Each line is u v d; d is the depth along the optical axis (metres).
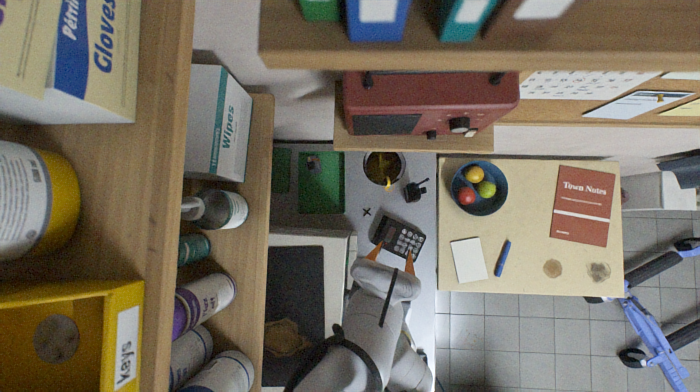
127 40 0.271
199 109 0.436
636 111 0.623
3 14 0.178
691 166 1.004
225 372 0.463
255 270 0.544
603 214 1.082
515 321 1.775
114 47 0.257
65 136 0.282
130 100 0.274
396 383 0.595
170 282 0.278
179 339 0.472
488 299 1.791
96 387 0.259
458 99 0.401
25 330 0.265
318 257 0.622
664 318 1.742
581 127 0.791
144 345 0.264
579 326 1.758
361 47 0.152
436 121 0.453
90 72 0.234
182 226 0.556
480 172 1.058
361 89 0.407
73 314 0.265
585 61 0.152
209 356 0.524
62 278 0.272
